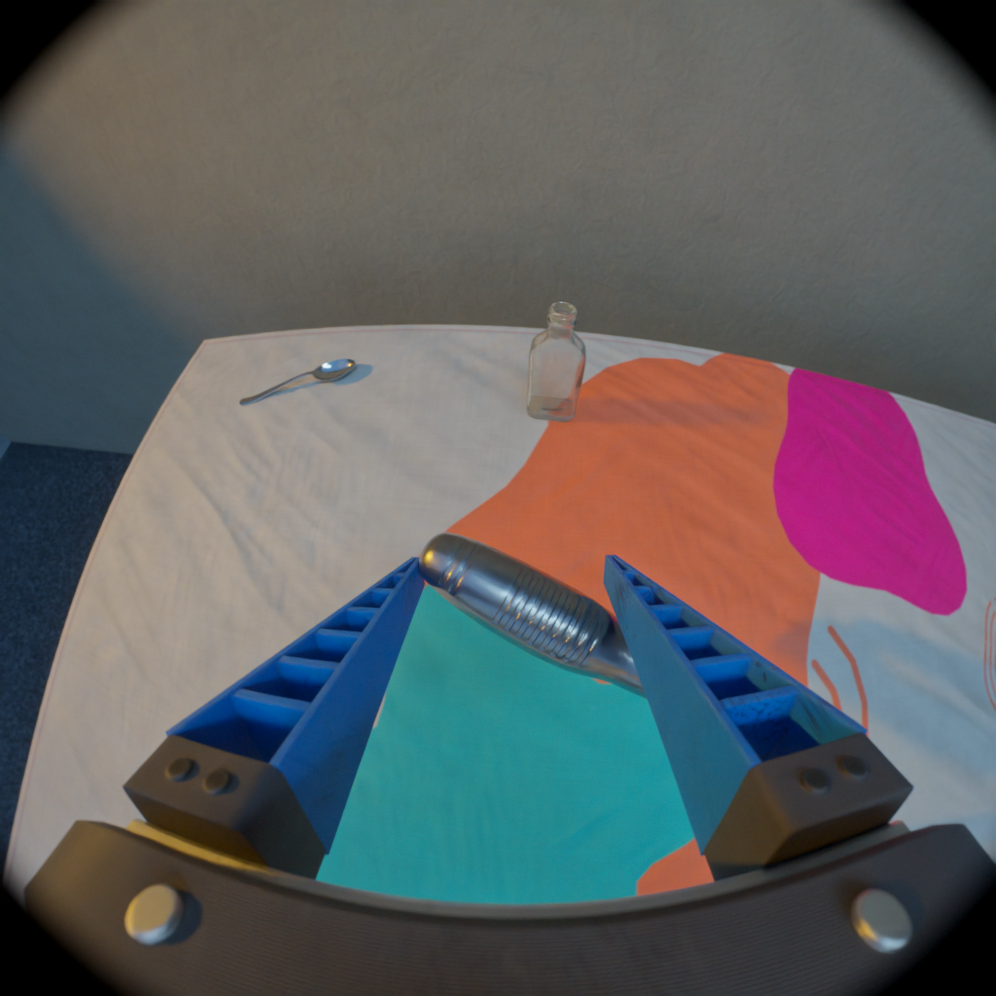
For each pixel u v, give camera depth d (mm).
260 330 666
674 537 282
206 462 327
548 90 295
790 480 302
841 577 257
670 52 236
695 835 52
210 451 334
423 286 567
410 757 215
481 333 391
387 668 99
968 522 269
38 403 982
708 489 300
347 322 644
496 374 362
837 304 442
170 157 339
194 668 237
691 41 221
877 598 245
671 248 448
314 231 477
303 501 304
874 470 305
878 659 221
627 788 201
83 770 184
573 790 203
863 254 360
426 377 363
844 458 312
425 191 422
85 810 168
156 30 197
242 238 479
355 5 216
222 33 219
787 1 162
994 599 226
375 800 200
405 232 481
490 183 407
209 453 332
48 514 1180
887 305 409
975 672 198
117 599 260
